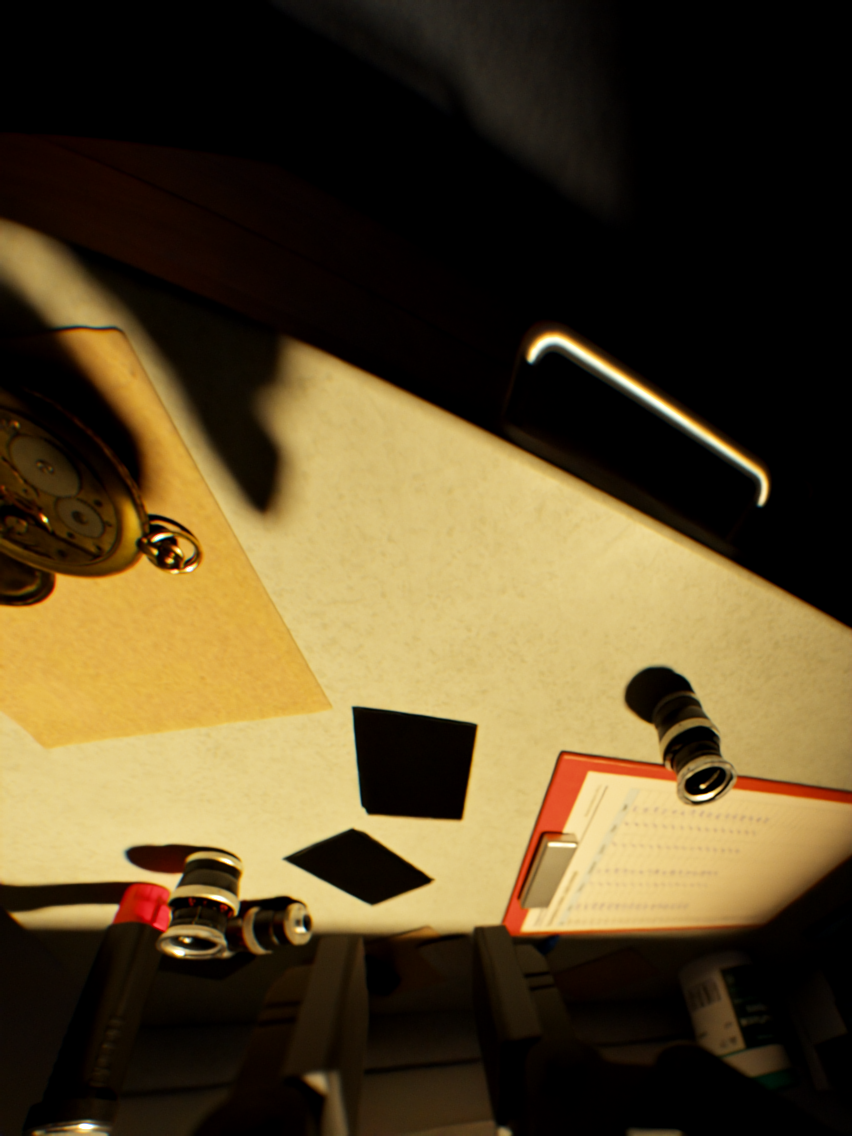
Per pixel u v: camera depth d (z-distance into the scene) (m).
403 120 0.502
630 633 0.206
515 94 0.502
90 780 0.206
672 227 0.624
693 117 0.541
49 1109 0.198
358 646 0.185
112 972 0.238
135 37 0.400
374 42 0.448
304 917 0.320
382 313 0.225
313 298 0.187
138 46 0.406
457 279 0.480
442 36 0.455
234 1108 0.051
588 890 0.385
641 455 0.313
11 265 0.090
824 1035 0.681
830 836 0.396
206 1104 0.435
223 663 0.176
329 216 0.366
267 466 0.133
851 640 0.234
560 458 0.160
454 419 0.135
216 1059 0.443
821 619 0.220
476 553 0.166
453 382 0.203
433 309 0.297
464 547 0.164
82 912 0.279
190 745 0.204
